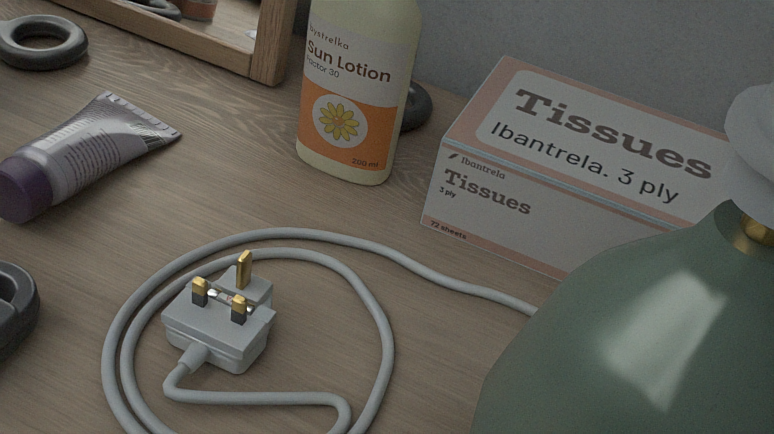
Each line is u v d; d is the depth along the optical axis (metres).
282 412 0.396
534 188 0.463
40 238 0.453
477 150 0.464
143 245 0.462
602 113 0.514
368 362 0.427
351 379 0.417
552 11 0.582
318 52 0.481
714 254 0.257
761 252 0.252
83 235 0.460
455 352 0.441
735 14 0.533
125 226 0.471
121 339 0.412
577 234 0.470
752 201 0.238
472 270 0.491
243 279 0.413
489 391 0.335
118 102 0.536
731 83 0.561
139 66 0.591
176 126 0.547
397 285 0.471
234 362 0.400
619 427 0.270
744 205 0.240
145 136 0.513
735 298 0.256
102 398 0.385
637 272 0.279
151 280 0.436
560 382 0.286
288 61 0.629
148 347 0.411
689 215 0.450
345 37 0.465
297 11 0.669
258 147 0.544
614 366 0.271
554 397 0.289
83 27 0.617
